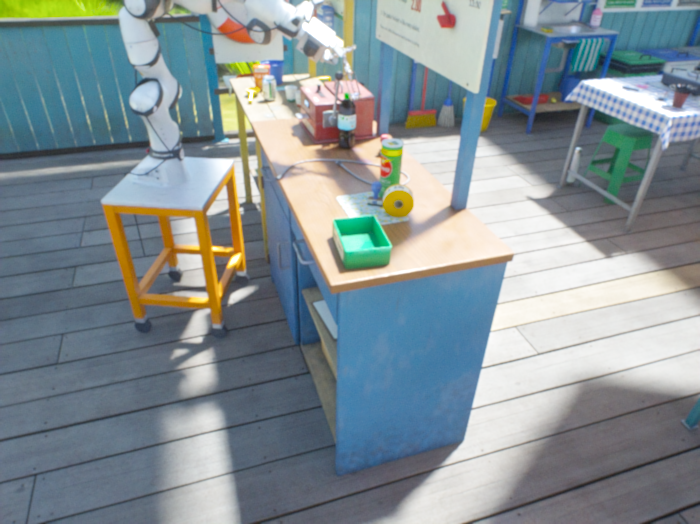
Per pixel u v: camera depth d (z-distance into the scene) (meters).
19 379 2.063
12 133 3.716
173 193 1.973
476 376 1.668
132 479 1.714
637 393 2.081
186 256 2.819
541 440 1.882
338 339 1.384
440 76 4.564
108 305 2.457
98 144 3.942
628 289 2.668
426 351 1.517
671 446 1.876
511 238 3.062
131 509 1.627
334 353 1.692
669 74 3.139
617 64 4.541
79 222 3.097
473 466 1.786
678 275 2.787
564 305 2.544
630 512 1.662
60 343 2.238
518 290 2.639
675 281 2.739
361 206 1.564
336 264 1.306
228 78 3.899
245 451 1.814
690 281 2.743
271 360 2.182
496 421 1.948
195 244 2.923
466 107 1.408
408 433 1.727
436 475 1.753
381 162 1.547
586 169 3.618
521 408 2.003
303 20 1.609
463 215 1.537
